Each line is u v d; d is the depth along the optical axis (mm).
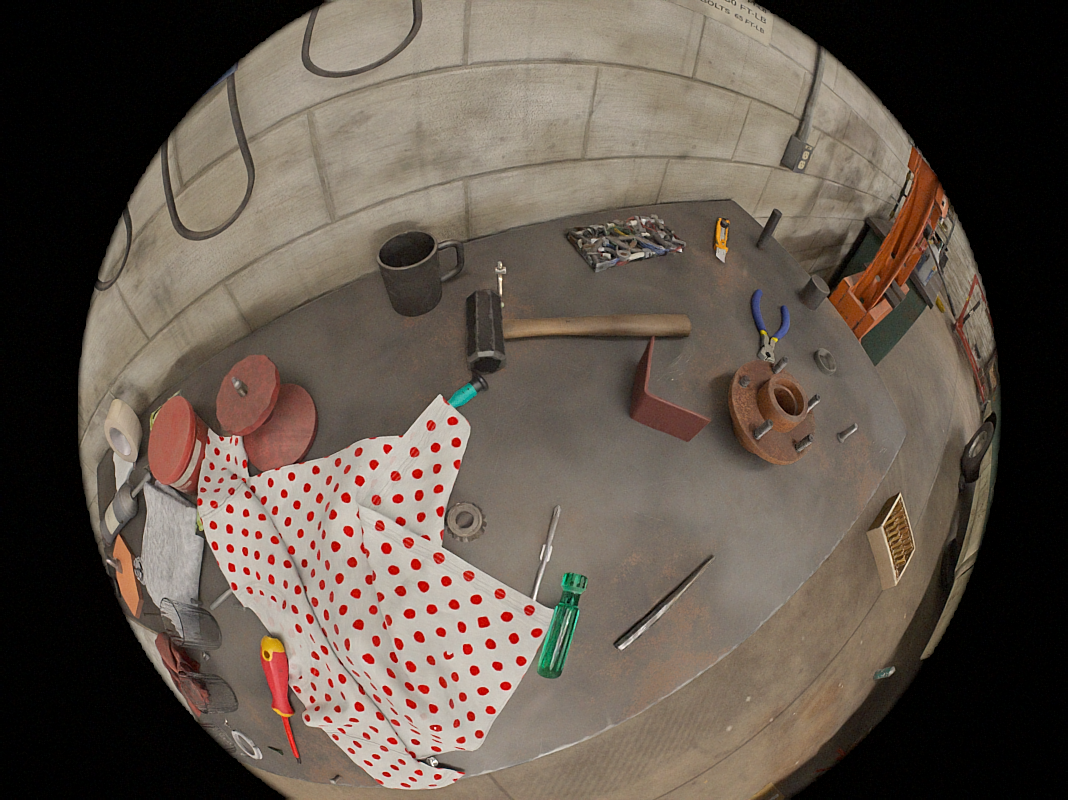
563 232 629
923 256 919
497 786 806
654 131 538
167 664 175
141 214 169
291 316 516
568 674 338
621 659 347
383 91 308
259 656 291
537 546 401
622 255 585
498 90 381
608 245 604
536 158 520
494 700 316
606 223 627
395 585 344
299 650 296
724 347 543
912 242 525
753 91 459
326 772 218
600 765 874
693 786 772
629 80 419
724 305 585
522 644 342
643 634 361
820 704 896
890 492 1413
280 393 424
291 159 321
